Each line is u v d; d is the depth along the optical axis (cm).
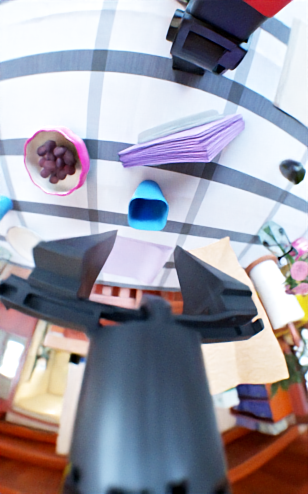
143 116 21.5
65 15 8.3
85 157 21.3
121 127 22.6
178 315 6.9
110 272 49.9
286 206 33.6
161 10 9.6
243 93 18.1
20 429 58.3
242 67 15.1
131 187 30.4
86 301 7.1
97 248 8.5
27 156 19.7
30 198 30.3
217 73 10.6
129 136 23.7
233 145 24.6
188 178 29.3
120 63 15.4
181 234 39.3
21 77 13.7
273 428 49.9
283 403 63.6
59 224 36.0
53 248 6.1
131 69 16.2
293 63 12.2
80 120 21.0
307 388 58.8
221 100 19.4
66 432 63.5
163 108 20.7
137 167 27.6
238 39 5.8
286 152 24.3
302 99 16.2
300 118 18.9
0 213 26.3
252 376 16.3
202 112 20.6
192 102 19.9
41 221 35.0
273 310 36.1
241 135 23.1
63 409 81.6
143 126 22.6
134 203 27.5
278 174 27.8
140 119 21.8
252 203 33.2
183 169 28.1
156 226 25.8
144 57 15.0
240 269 31.8
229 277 9.2
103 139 23.7
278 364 15.1
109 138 23.7
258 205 33.5
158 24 11.3
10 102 16.0
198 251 41.8
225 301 7.6
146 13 9.9
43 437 62.6
